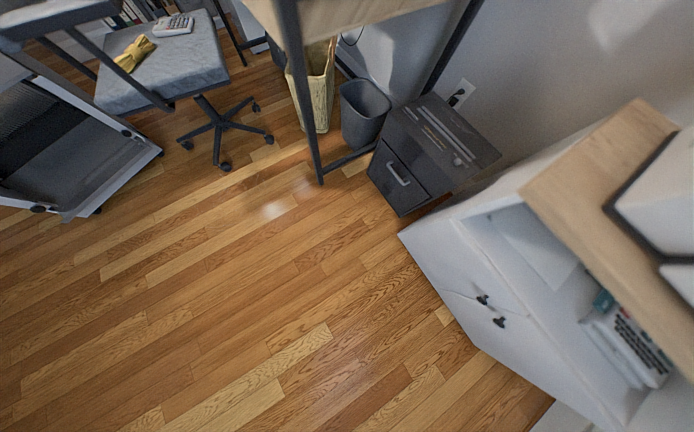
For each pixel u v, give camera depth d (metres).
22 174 0.618
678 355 0.165
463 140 0.456
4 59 0.412
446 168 0.426
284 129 0.999
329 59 0.698
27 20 0.258
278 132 0.991
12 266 0.724
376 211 0.833
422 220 0.640
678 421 0.237
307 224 0.810
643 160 0.241
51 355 0.614
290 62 0.304
